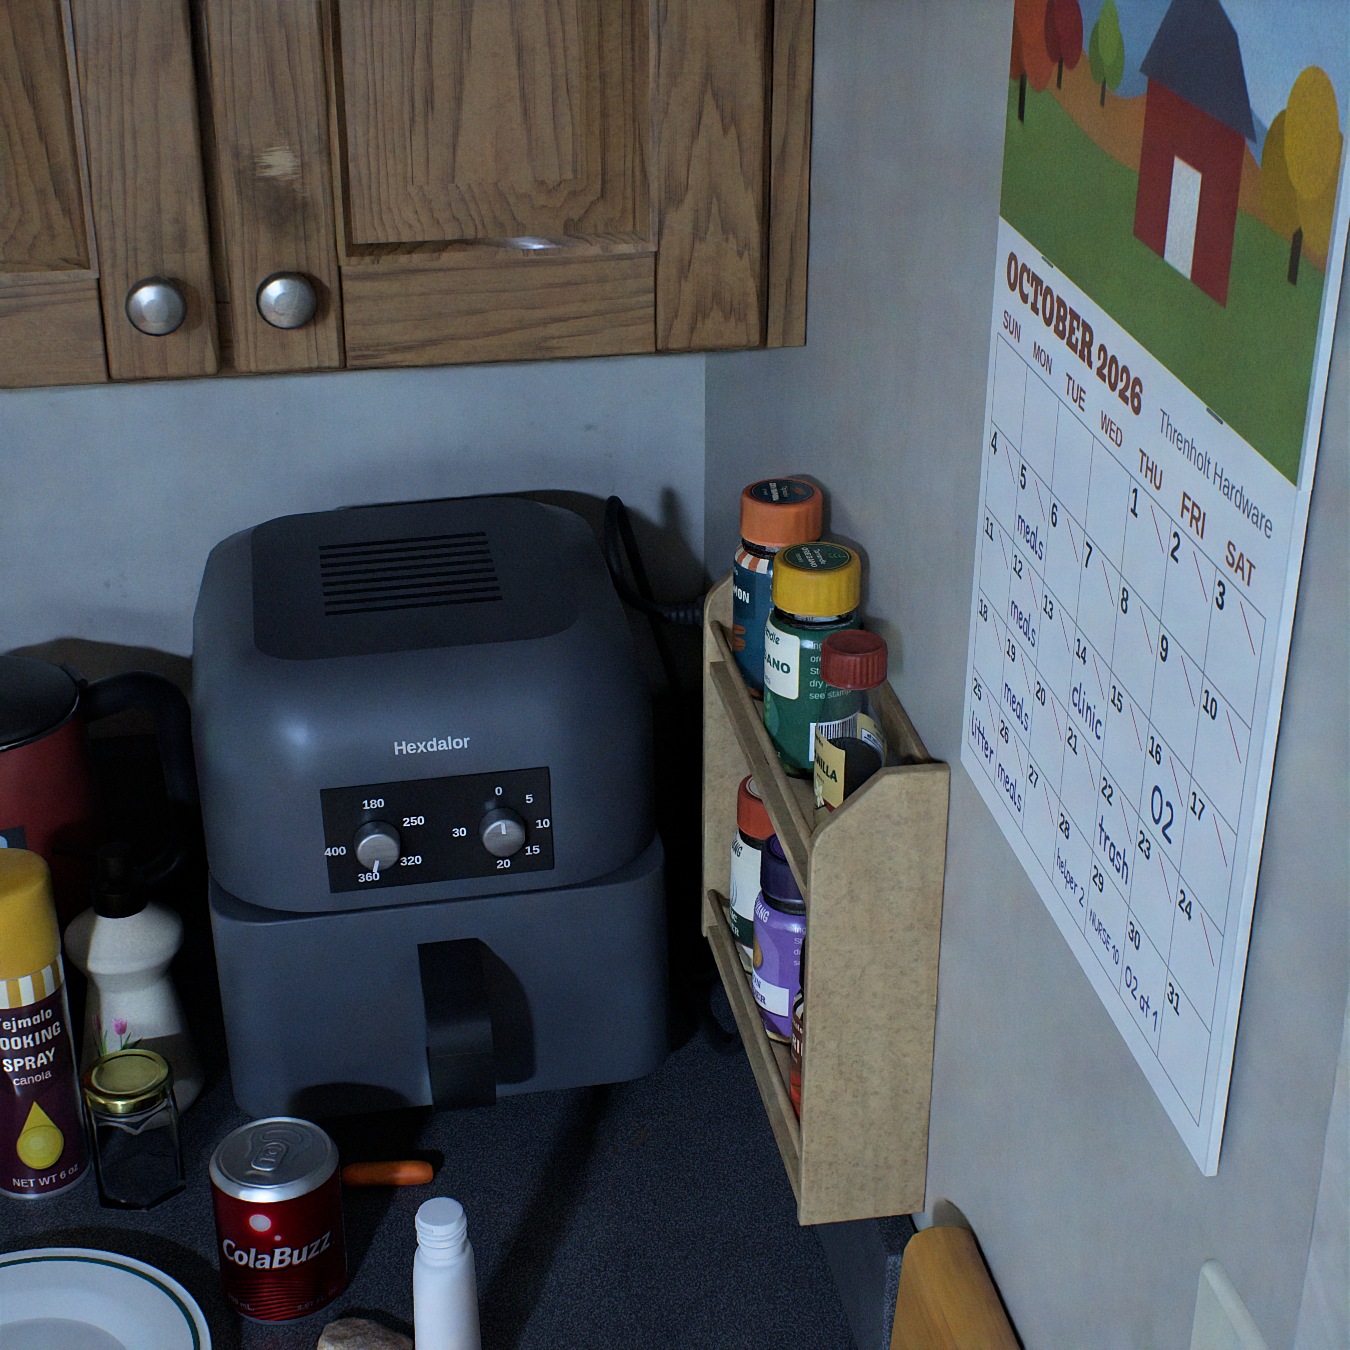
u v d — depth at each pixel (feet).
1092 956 2.752
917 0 3.294
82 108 3.716
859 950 3.528
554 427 5.199
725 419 4.998
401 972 4.360
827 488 4.083
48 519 5.099
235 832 4.252
